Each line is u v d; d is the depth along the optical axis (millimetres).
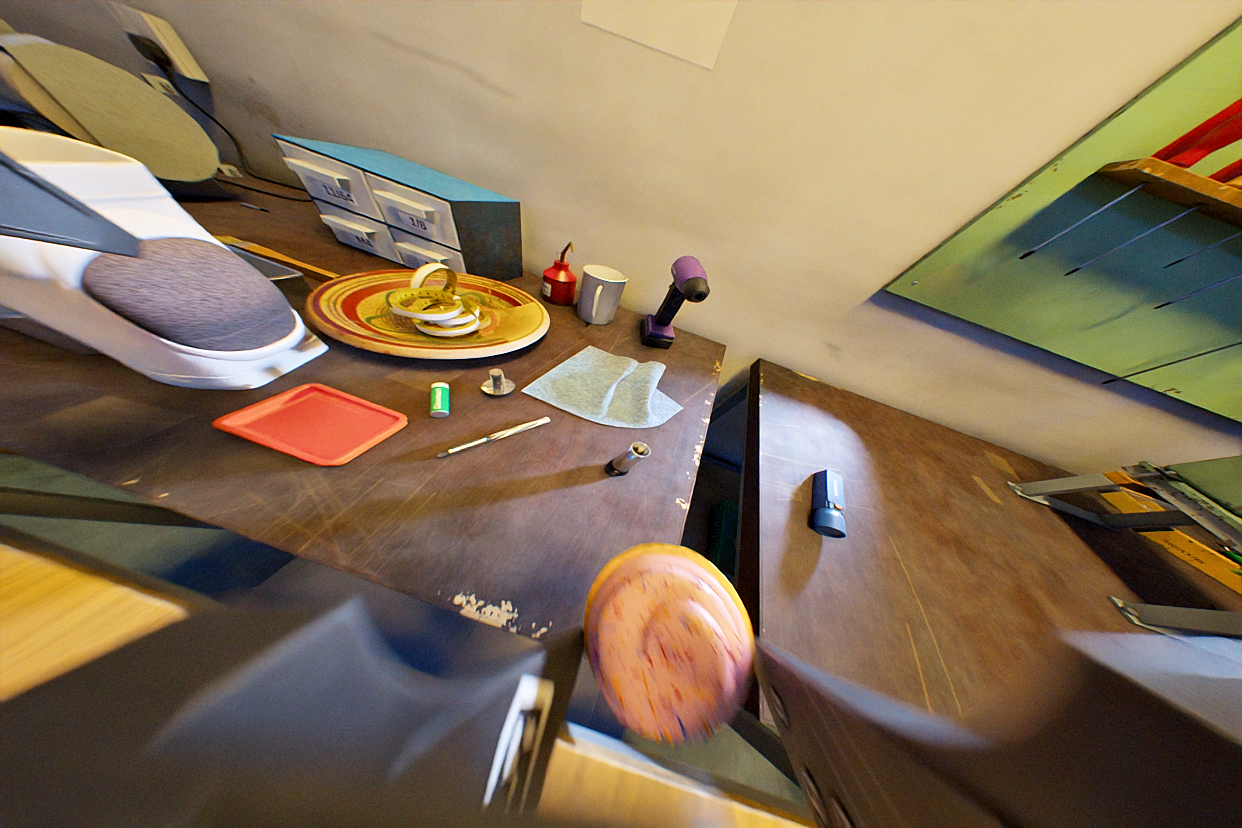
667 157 448
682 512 315
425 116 501
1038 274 420
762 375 629
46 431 215
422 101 484
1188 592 467
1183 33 263
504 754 51
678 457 375
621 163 472
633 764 184
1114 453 642
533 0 360
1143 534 564
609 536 273
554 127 460
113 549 651
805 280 536
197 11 475
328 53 468
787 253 508
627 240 575
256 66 516
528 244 650
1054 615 353
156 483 210
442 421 317
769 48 337
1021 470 635
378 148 572
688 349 624
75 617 164
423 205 425
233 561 689
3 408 218
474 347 360
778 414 526
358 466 258
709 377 557
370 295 402
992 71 307
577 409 386
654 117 415
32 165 150
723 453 1189
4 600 162
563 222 584
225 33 489
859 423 588
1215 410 497
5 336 257
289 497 226
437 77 452
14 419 215
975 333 524
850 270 501
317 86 513
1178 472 438
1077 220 366
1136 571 470
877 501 421
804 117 373
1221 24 255
